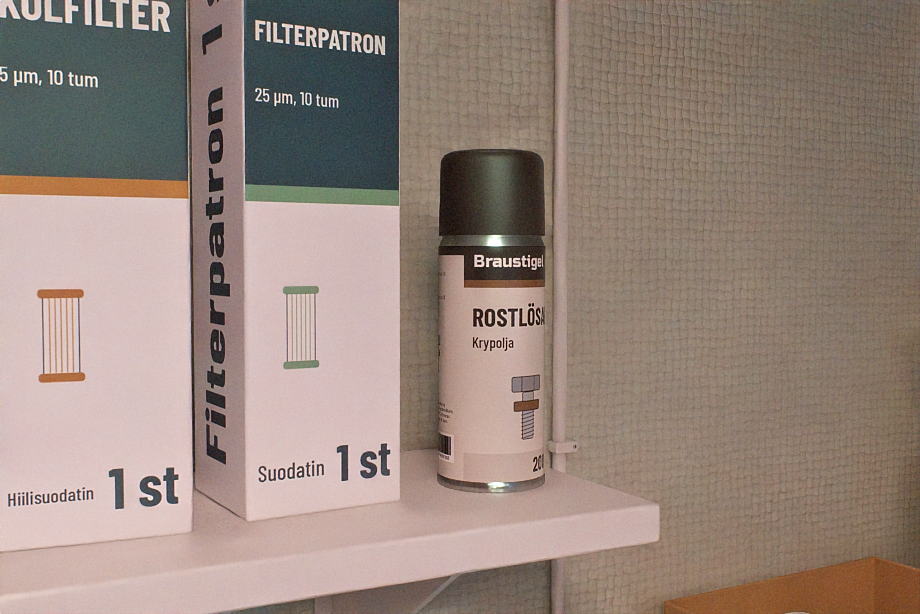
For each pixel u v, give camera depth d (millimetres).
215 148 450
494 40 609
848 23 747
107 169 392
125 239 396
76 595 347
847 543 771
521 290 482
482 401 482
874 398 778
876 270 773
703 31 684
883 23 765
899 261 785
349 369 449
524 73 620
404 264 588
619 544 455
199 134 469
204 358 471
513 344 482
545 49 626
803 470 746
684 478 694
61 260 387
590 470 657
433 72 591
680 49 676
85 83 388
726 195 700
